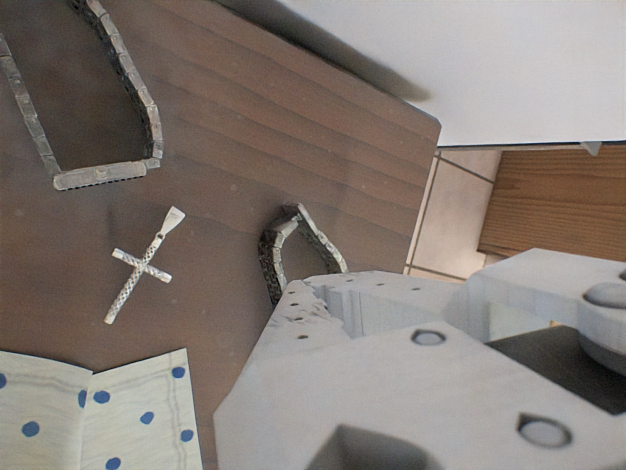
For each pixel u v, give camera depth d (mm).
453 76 234
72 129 167
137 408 191
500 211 1487
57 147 165
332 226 234
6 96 155
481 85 236
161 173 185
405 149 252
